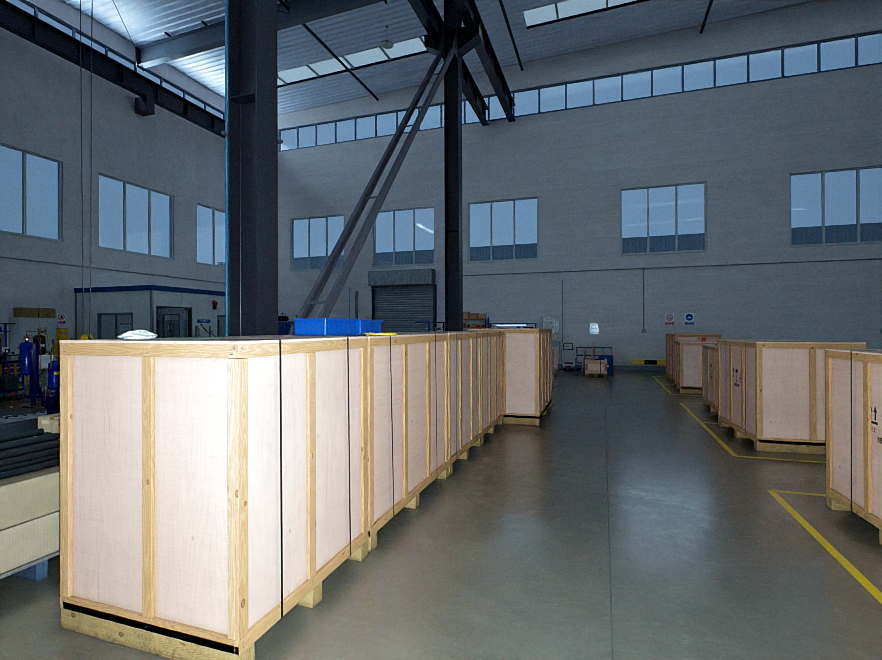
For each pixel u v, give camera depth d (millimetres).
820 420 5440
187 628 2067
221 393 2037
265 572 2167
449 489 4302
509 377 7244
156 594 2153
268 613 2173
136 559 2193
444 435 4620
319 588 2540
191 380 2090
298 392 2409
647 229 16058
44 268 12969
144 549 2149
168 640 2108
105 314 13384
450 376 4741
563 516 3677
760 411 5574
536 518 3641
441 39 12275
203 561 2067
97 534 2274
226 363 2029
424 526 3502
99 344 2241
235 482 1985
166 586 2134
